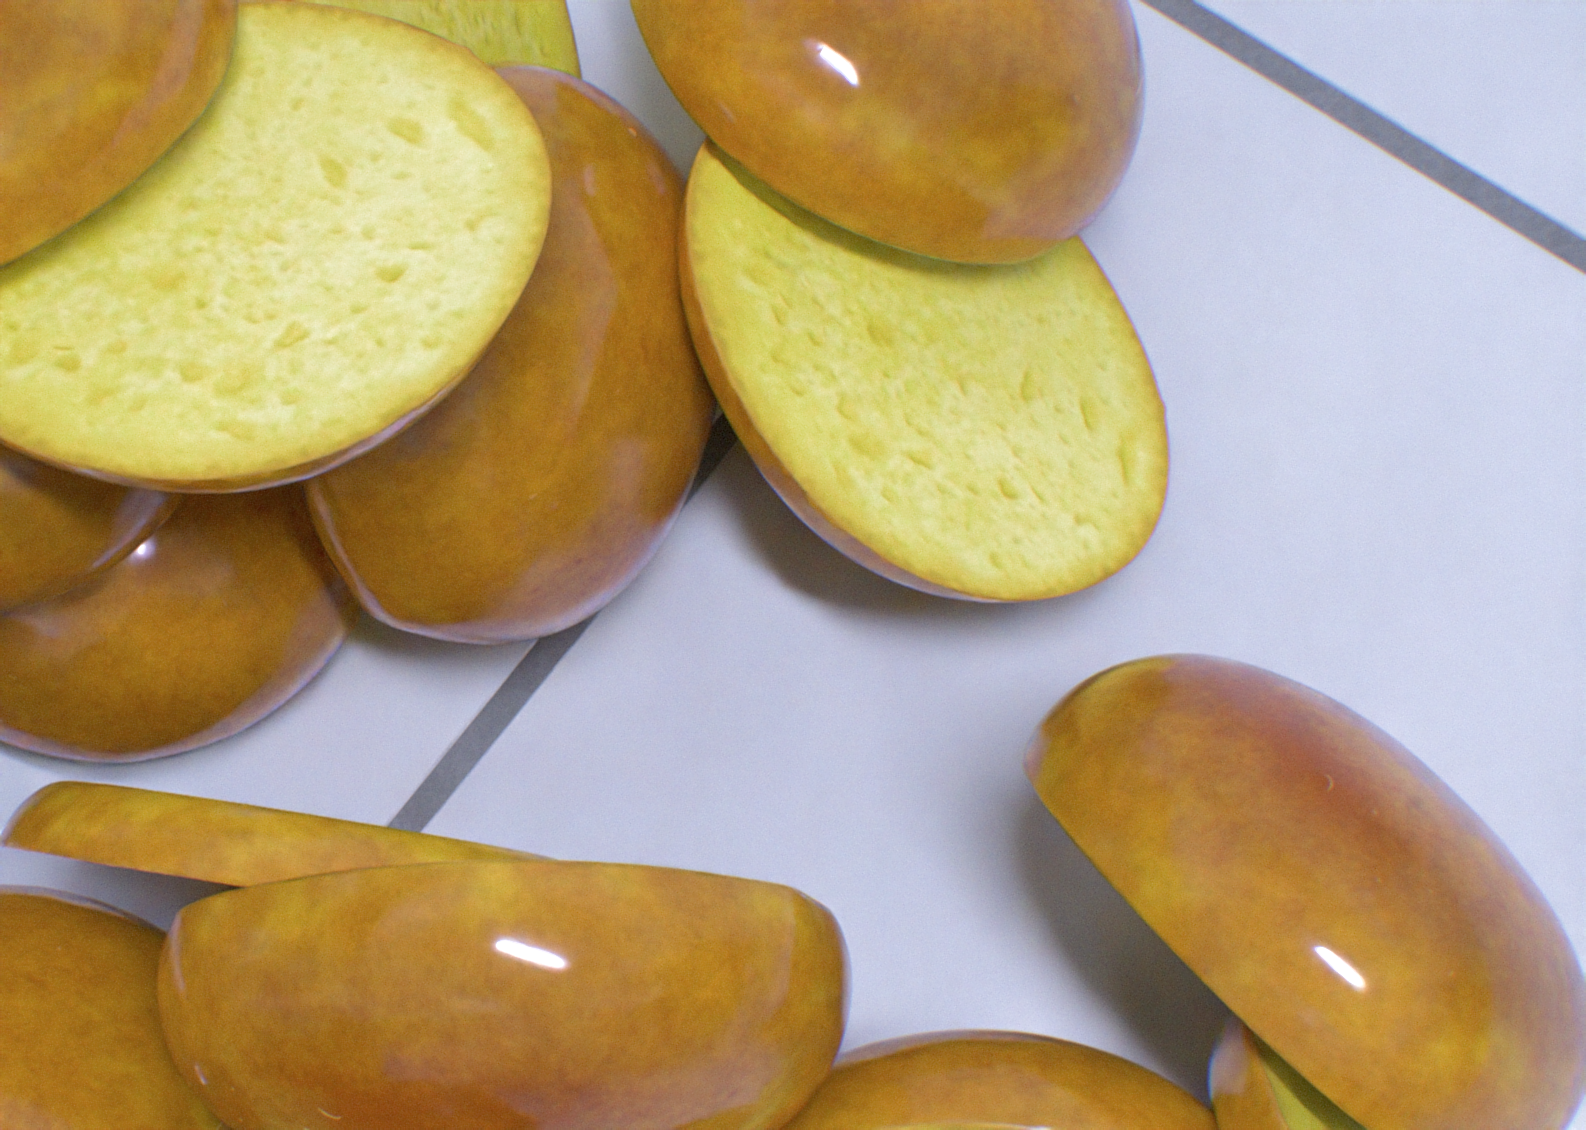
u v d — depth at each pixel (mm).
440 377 483
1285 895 467
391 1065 447
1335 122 599
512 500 527
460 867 447
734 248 544
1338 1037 462
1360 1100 465
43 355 494
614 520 545
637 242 539
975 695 579
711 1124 461
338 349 488
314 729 596
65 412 487
